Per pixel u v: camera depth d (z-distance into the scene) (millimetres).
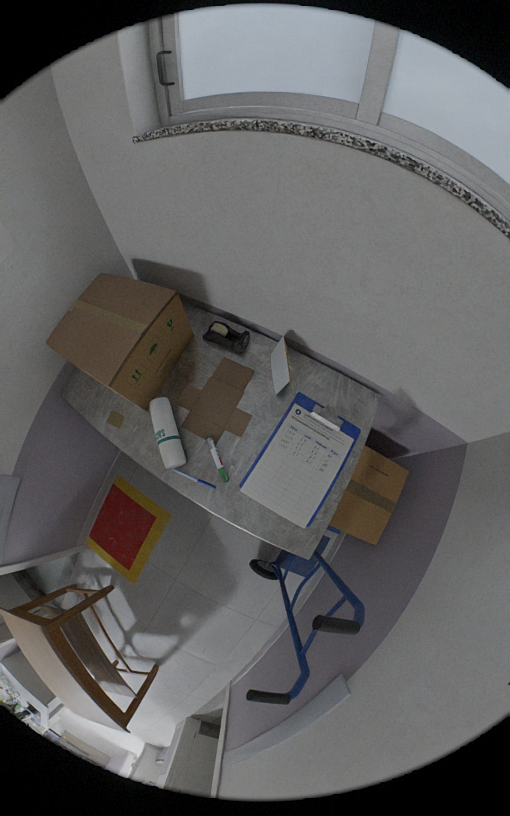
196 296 738
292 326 648
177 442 585
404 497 860
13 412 494
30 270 363
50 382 633
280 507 583
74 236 438
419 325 400
